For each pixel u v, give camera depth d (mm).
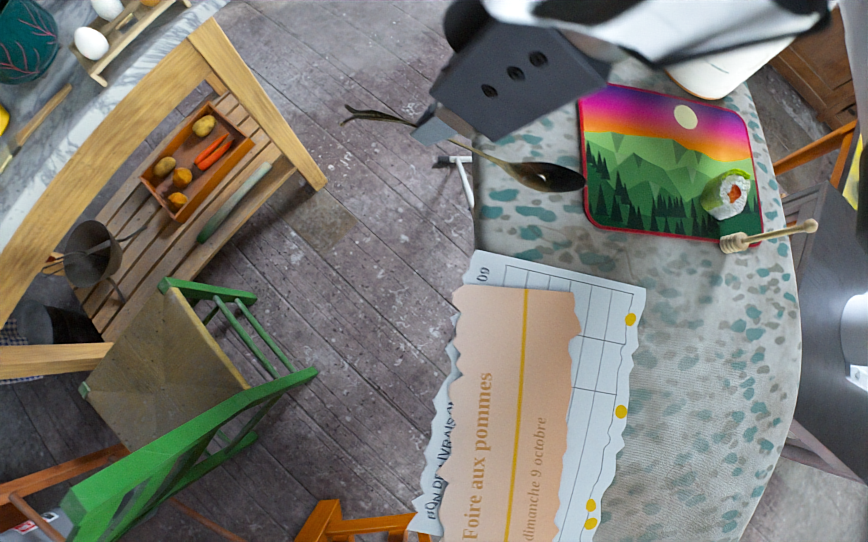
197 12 441
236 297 1046
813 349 417
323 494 1083
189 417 696
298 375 990
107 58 388
